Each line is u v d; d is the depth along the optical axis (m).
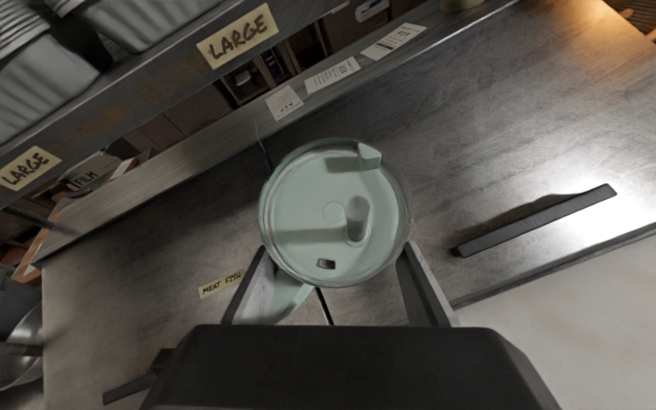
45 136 0.231
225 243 0.516
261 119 0.580
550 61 0.433
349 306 0.424
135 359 0.507
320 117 0.528
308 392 0.059
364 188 0.129
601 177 0.374
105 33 0.223
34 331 0.787
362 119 0.501
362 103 0.509
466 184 0.421
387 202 0.125
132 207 0.584
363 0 2.488
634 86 0.391
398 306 0.404
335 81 0.545
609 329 0.324
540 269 0.381
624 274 0.348
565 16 0.444
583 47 0.424
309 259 0.124
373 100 0.504
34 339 0.781
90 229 0.604
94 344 0.542
